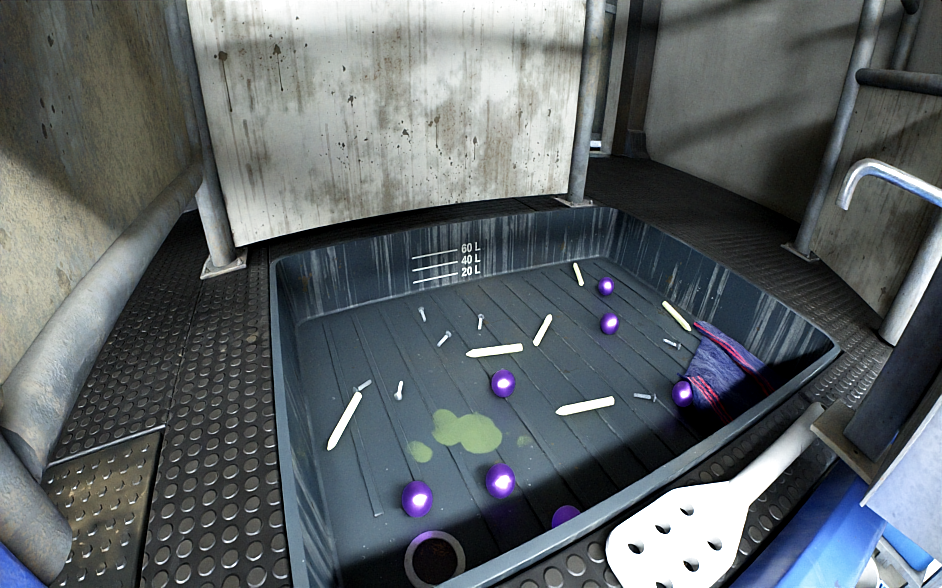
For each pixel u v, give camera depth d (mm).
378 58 704
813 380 486
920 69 641
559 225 1032
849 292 761
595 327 838
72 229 211
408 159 851
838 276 840
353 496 530
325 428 625
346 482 547
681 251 881
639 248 1010
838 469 344
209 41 562
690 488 342
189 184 506
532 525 492
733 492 330
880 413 281
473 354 745
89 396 482
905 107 483
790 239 1045
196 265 820
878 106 567
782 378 665
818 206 837
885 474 191
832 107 976
